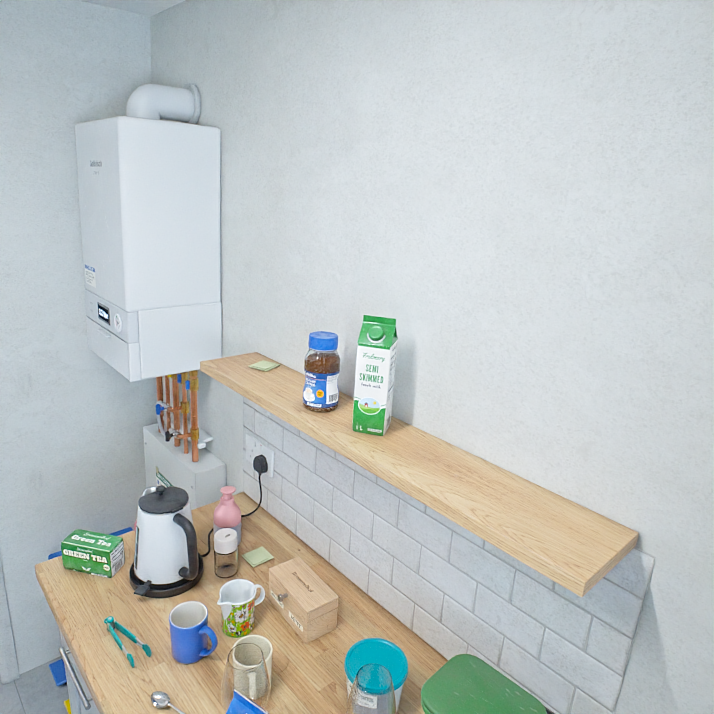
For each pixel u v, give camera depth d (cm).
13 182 170.0
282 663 115.4
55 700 200.3
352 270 125.1
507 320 96.5
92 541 137.6
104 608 126.6
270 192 144.9
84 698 115.7
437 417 112.0
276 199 143.3
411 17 102.5
